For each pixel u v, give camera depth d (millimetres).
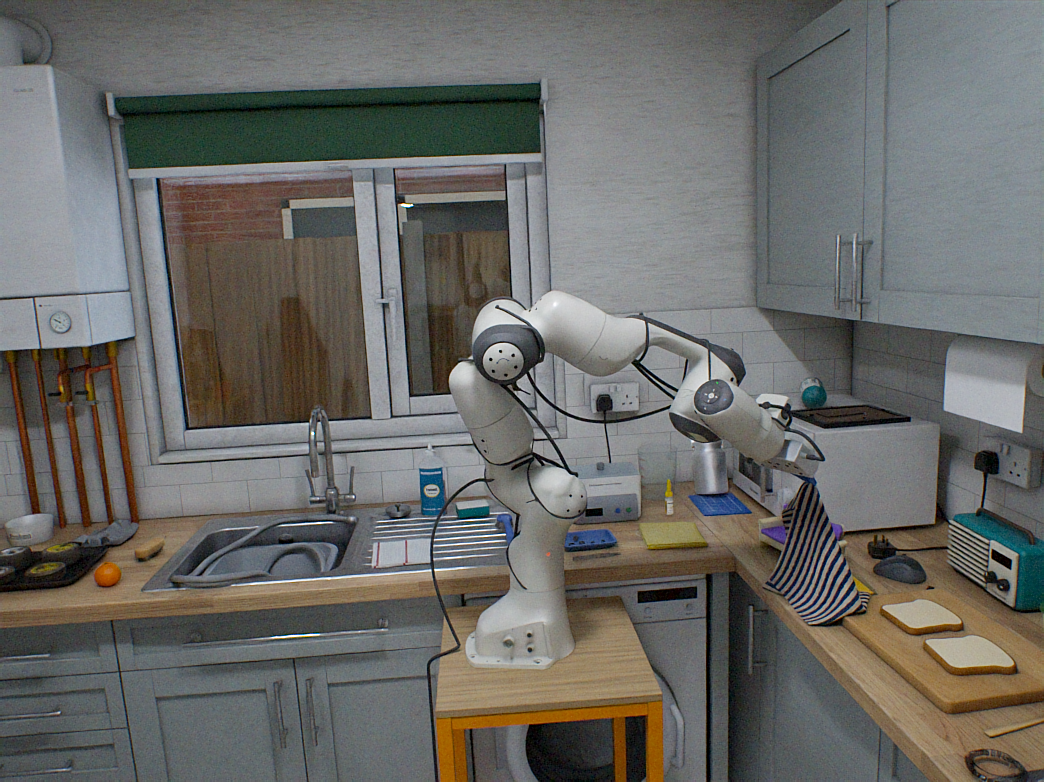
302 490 2263
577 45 2135
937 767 1008
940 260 1402
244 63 2065
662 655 1861
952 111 1339
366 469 2270
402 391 2324
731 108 2201
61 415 2165
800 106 1924
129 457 2171
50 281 1830
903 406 2087
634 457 2338
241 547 2121
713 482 2167
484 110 2125
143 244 2166
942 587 1540
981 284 1295
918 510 1850
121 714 1731
